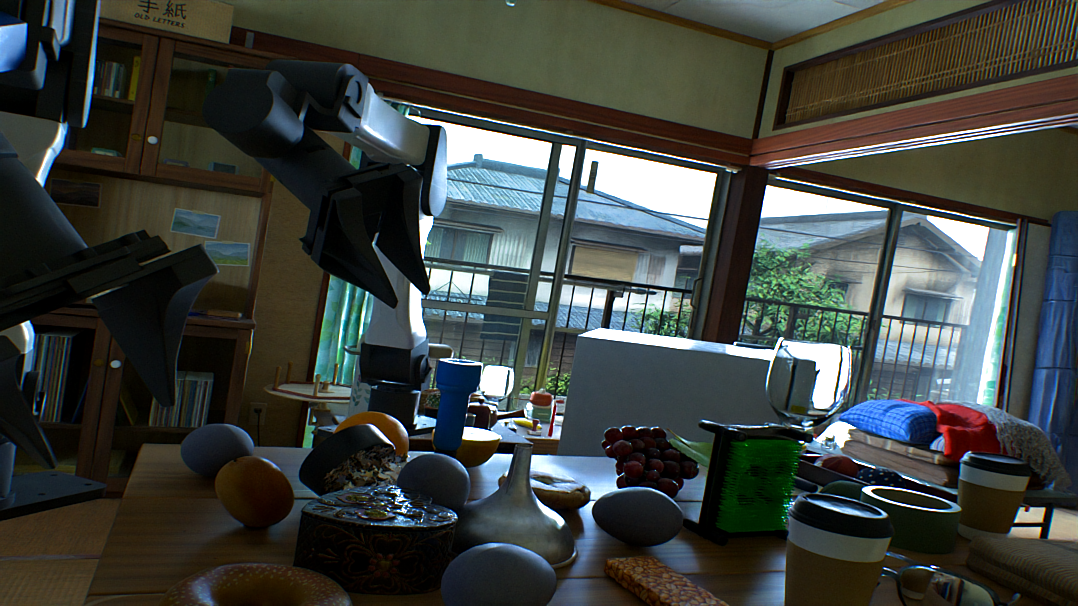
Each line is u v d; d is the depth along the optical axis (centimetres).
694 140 345.3
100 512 230.4
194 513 63.4
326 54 285.3
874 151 301.4
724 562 66.7
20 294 30.6
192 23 245.2
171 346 39.2
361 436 68.6
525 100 314.9
